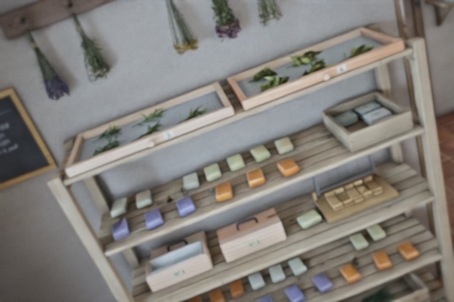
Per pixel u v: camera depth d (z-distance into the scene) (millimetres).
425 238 1939
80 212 1454
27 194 1755
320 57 1632
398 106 1626
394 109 1661
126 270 1978
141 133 1529
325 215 1780
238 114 1423
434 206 1740
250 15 1653
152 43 1625
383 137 1590
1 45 1530
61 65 1594
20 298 1930
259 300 1894
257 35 1687
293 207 1923
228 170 1757
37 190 1756
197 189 1704
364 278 1854
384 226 2084
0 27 1509
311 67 1569
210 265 1736
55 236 1848
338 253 2025
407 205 1707
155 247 1960
